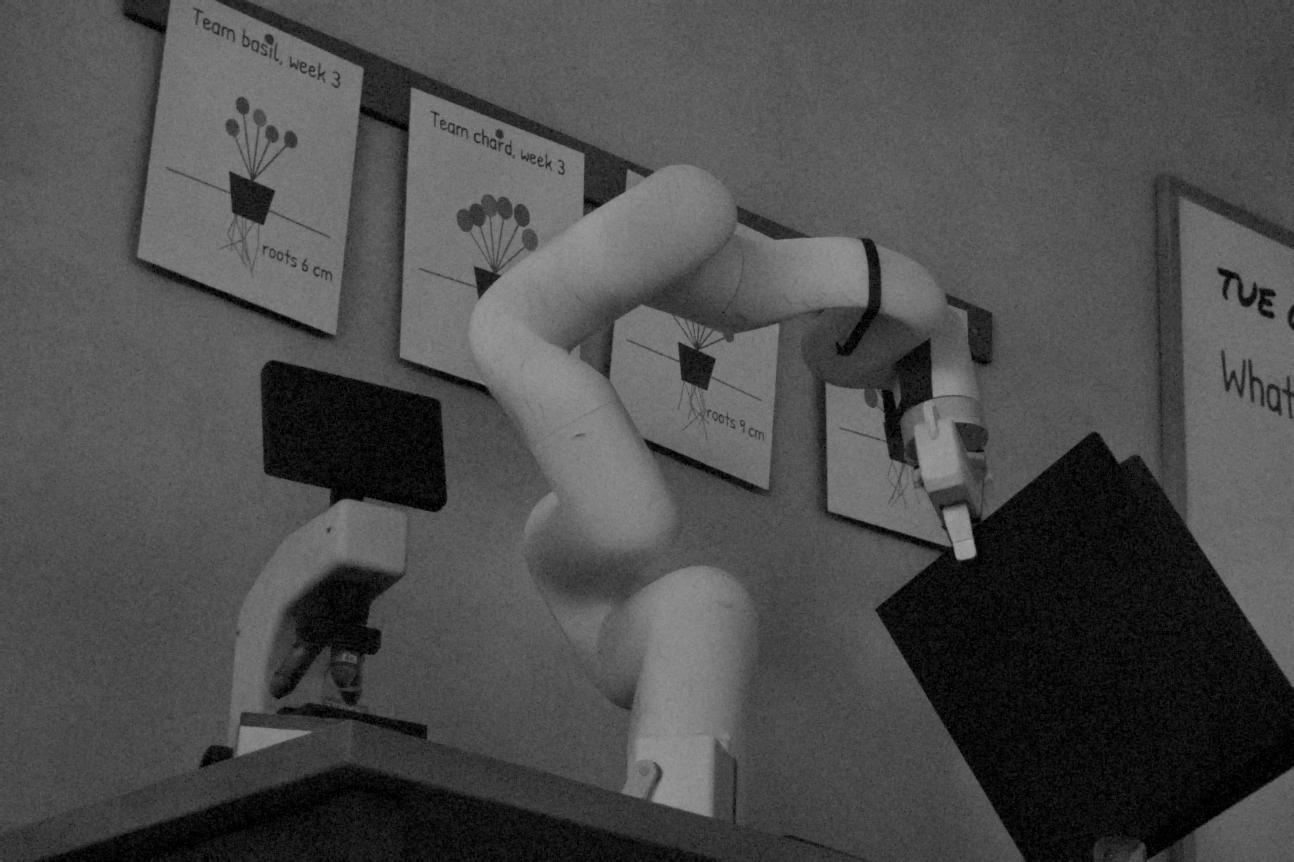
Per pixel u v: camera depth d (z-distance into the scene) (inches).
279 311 123.86
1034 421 151.35
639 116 139.72
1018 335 152.15
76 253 119.24
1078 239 156.79
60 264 118.67
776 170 144.38
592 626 113.88
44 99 120.04
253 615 105.91
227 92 124.90
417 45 132.54
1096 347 155.62
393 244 129.07
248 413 122.43
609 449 110.69
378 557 101.81
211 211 122.97
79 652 115.06
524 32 136.59
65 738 113.82
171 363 120.73
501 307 113.29
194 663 118.06
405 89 130.87
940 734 142.08
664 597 110.20
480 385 130.14
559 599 113.99
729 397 138.14
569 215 134.82
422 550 126.14
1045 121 157.43
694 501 136.10
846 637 139.85
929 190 150.67
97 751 114.52
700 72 142.83
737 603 110.41
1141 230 160.12
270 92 126.26
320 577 102.30
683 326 137.45
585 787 88.72
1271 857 153.54
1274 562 159.33
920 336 120.70
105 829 91.22
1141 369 157.39
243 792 86.84
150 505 118.55
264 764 86.48
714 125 142.55
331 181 127.10
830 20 149.21
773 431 140.14
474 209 131.53
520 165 133.76
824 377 122.85
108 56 122.41
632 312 135.74
